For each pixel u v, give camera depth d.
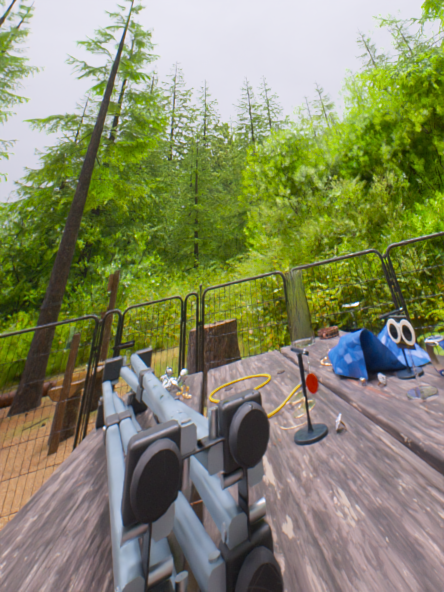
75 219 6.635
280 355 0.868
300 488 0.298
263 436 0.220
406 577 0.193
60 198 9.882
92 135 7.958
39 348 5.260
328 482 0.297
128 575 0.176
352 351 0.565
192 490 0.359
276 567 0.187
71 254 6.283
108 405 0.487
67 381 3.116
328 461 0.331
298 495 0.288
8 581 0.265
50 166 7.552
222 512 0.212
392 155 5.851
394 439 0.344
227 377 0.763
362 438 0.360
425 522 0.229
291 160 6.950
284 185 6.274
